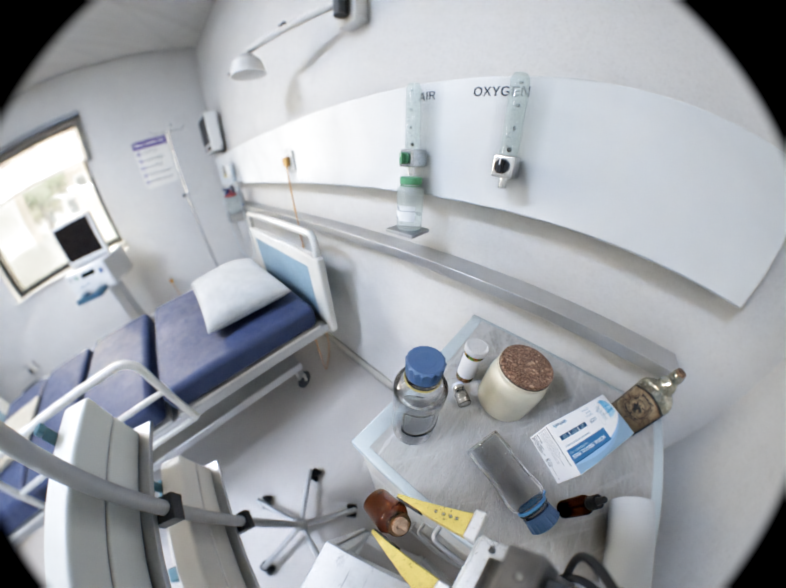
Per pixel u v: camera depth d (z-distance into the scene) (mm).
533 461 337
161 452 791
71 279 864
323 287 961
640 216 240
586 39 168
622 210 257
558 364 507
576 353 491
